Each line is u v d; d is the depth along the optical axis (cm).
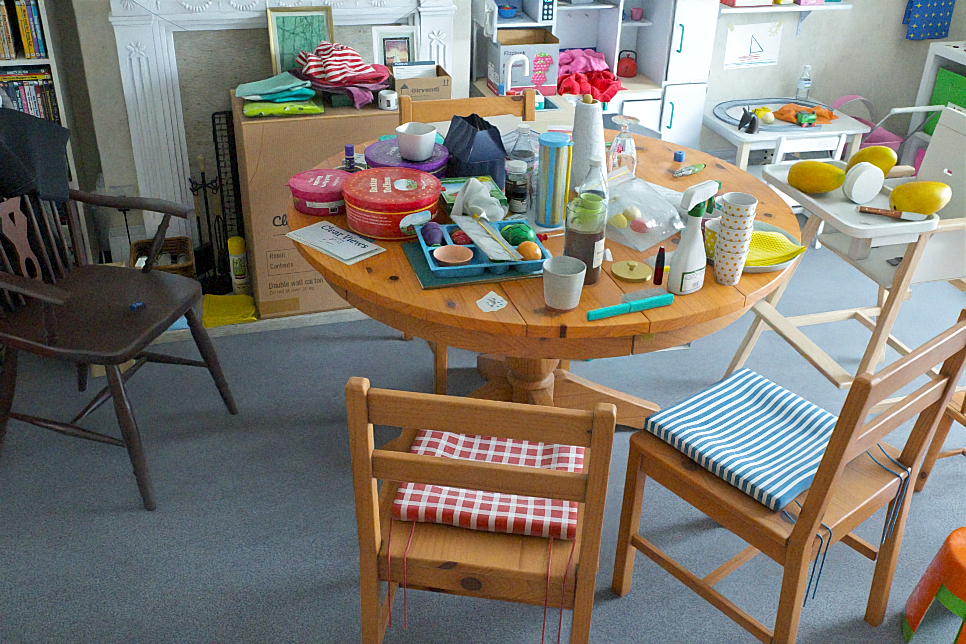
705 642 216.1
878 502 198.4
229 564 232.6
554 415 149.9
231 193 352.4
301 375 306.2
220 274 356.6
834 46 434.7
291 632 214.9
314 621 217.8
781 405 214.9
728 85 428.3
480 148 238.0
